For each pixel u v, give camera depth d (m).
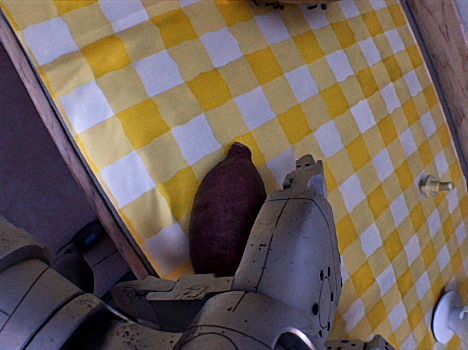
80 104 0.228
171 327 0.161
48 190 0.982
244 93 0.288
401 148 0.386
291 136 0.310
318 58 0.326
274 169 0.301
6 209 0.920
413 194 0.398
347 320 0.339
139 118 0.247
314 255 0.134
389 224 0.376
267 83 0.299
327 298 0.144
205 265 0.207
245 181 0.225
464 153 0.460
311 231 0.140
